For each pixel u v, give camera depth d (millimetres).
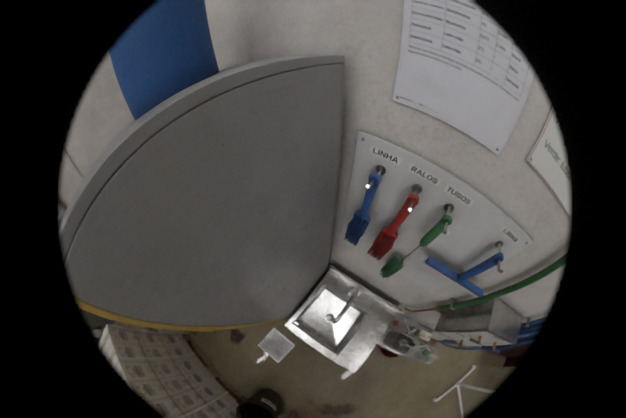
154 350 526
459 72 111
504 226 173
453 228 282
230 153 136
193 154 105
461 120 157
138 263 85
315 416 654
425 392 637
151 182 81
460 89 127
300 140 211
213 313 219
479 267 229
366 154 331
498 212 176
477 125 141
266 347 1165
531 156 81
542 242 92
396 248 483
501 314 208
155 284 106
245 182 170
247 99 118
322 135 248
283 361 1069
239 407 517
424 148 239
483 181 183
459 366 698
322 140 255
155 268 104
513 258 175
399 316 959
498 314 214
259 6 166
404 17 97
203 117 96
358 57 194
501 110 94
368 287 979
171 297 130
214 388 667
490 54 54
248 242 225
